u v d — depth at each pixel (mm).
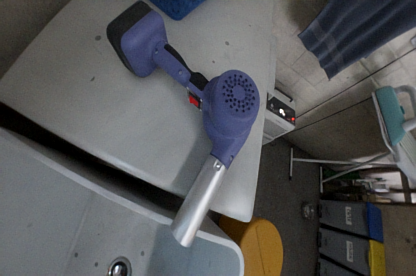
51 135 284
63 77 162
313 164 1441
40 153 126
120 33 134
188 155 192
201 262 305
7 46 156
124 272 336
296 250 1099
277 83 852
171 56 159
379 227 854
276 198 1171
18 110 135
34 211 196
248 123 131
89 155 445
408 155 478
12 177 152
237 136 155
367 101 659
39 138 255
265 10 380
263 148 1266
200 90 151
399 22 287
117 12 217
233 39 290
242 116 126
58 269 271
